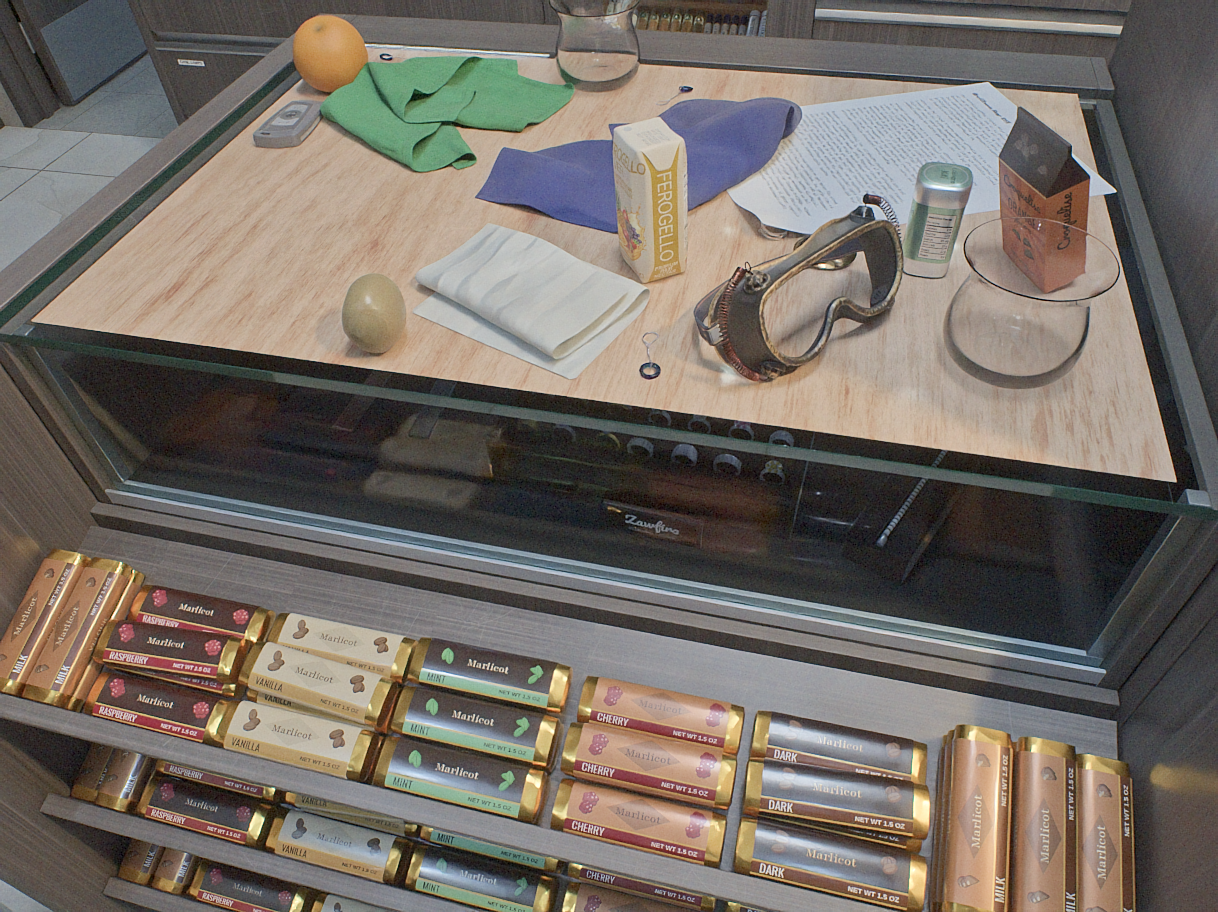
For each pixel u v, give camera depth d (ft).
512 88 2.796
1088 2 5.335
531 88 2.795
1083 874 1.725
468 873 2.250
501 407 1.789
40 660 2.173
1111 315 1.904
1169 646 1.770
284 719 2.038
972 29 5.604
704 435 1.705
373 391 1.850
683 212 1.942
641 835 1.896
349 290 1.830
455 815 1.897
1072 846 1.697
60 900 2.572
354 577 2.314
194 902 2.700
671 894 2.181
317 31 2.696
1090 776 1.803
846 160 2.408
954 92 2.672
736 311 1.723
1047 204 1.767
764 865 1.791
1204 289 1.859
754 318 1.691
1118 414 1.695
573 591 2.210
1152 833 1.715
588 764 1.921
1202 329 1.840
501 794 1.909
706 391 1.785
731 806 1.957
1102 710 1.968
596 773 1.914
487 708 2.002
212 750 2.019
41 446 2.272
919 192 1.888
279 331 1.980
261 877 2.724
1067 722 1.964
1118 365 1.792
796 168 2.388
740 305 1.714
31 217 8.586
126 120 10.010
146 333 1.995
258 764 1.993
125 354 1.966
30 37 9.739
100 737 2.060
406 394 1.831
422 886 2.250
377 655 2.147
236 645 2.141
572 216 2.251
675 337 1.909
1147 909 1.684
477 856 2.359
